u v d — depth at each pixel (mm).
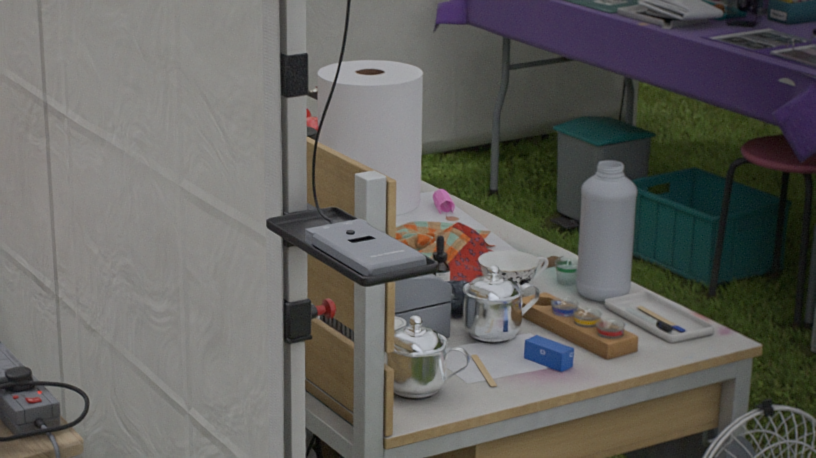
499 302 2514
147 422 2492
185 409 2345
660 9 4683
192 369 2296
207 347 2236
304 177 1968
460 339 2575
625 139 5148
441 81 5708
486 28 5359
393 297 2195
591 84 6002
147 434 2500
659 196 4908
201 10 2069
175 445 2405
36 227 2798
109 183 2455
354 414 2266
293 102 1930
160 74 2219
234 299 2130
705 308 4609
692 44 4501
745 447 2267
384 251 1815
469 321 2546
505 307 2518
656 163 5886
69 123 2562
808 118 4118
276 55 1912
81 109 2504
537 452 2441
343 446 2312
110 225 2482
